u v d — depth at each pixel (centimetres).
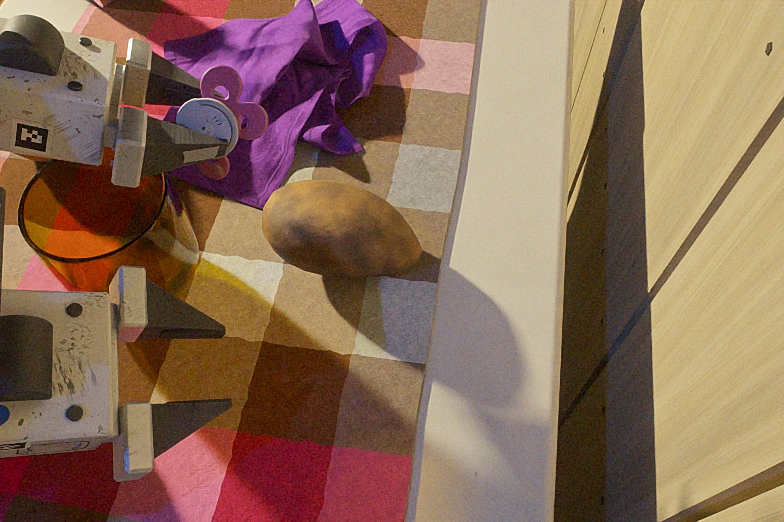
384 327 39.9
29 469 35.7
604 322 55.9
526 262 42.4
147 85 35.0
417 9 54.2
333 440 36.4
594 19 82.6
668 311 40.6
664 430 38.4
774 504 24.9
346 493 35.0
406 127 47.8
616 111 63.7
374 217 38.8
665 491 36.8
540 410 37.5
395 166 46.0
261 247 42.8
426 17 53.7
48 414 26.2
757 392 27.9
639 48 57.7
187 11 54.3
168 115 44.1
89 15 54.2
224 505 34.7
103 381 27.8
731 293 31.8
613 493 46.8
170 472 35.6
